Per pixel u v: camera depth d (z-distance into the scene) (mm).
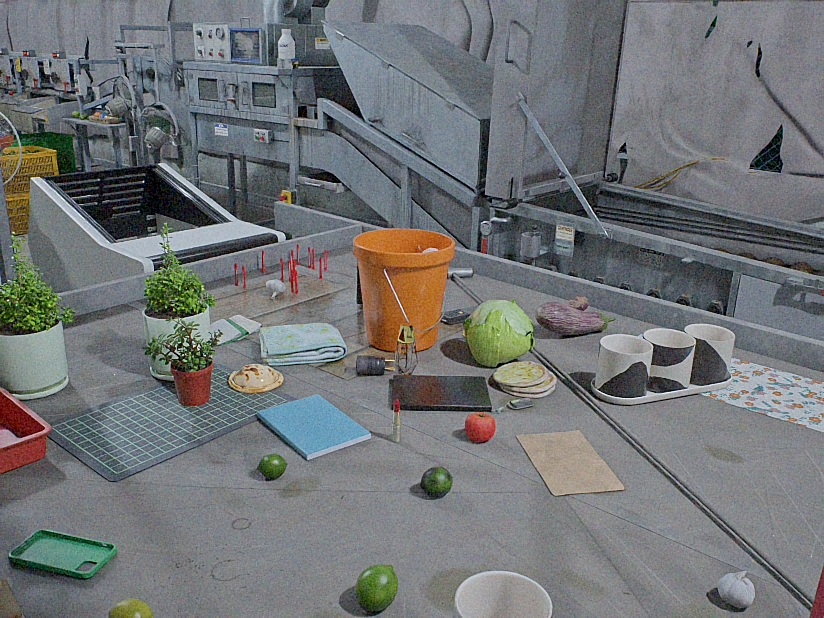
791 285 2664
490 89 3900
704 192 4330
